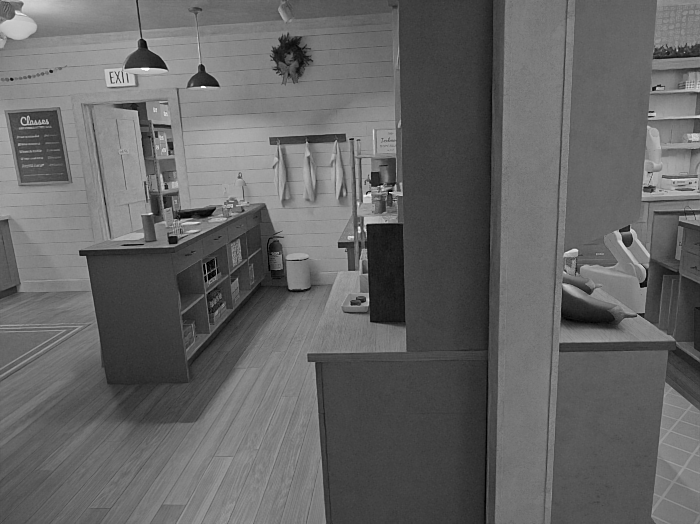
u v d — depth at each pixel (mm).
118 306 3262
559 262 1271
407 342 1480
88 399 3190
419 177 1370
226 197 5470
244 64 5142
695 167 4946
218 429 2774
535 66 1175
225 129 5304
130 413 2992
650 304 3675
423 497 1593
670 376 3121
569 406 1489
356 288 2168
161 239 3421
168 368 3337
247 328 4331
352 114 5177
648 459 1509
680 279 3269
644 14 1259
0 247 5593
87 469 2471
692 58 4583
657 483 2173
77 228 5670
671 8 4751
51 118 5398
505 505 1443
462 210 1382
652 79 4888
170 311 3244
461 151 1347
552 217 1251
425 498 1594
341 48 5040
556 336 1315
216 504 2183
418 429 1541
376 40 5000
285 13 4231
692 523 1942
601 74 1297
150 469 2448
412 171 1368
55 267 5798
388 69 5053
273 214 5472
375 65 5053
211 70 5178
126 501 2228
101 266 3208
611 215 1375
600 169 1350
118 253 3159
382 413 1538
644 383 1456
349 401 1536
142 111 6513
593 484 1541
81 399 3195
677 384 3018
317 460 2457
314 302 4967
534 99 1192
